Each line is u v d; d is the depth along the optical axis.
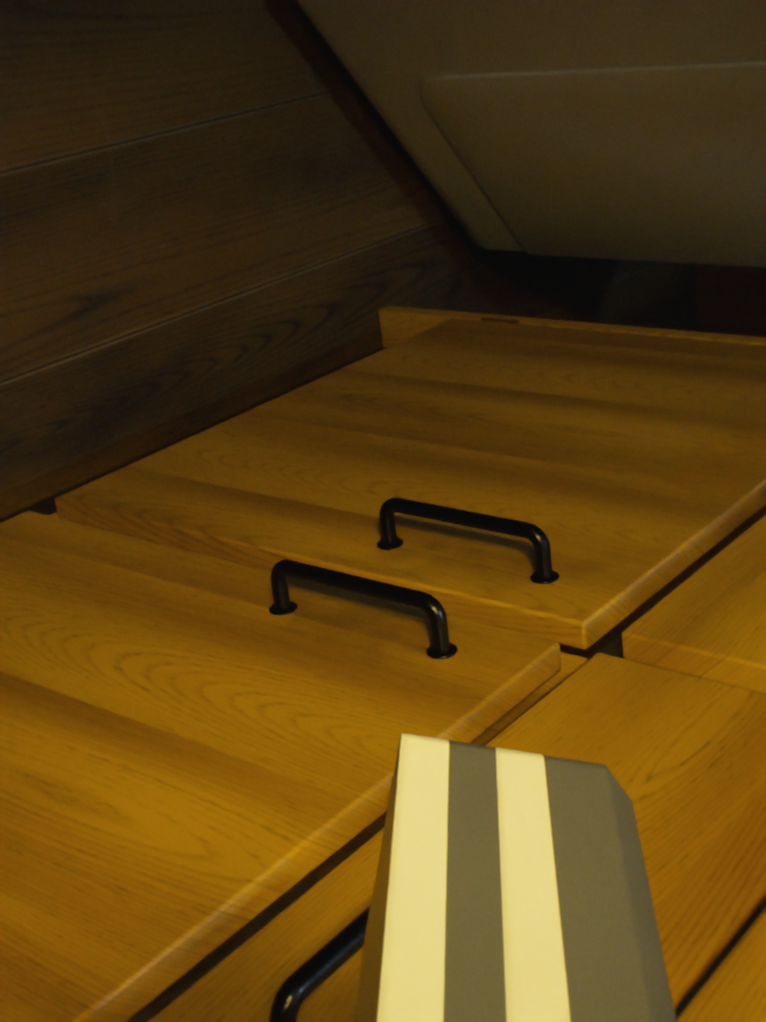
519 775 0.087
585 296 1.821
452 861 0.078
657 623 0.790
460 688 0.749
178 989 0.929
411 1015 0.066
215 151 1.295
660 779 0.651
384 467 1.068
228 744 0.725
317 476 1.068
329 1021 0.532
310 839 0.642
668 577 0.871
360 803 0.666
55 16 1.139
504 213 1.455
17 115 1.127
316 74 1.378
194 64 1.259
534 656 0.772
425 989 0.067
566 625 0.809
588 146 1.289
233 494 1.054
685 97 1.170
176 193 1.267
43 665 0.832
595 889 0.077
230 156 1.310
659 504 0.943
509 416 1.142
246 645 0.825
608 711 0.711
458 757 0.088
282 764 0.701
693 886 0.579
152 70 1.224
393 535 0.927
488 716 0.739
